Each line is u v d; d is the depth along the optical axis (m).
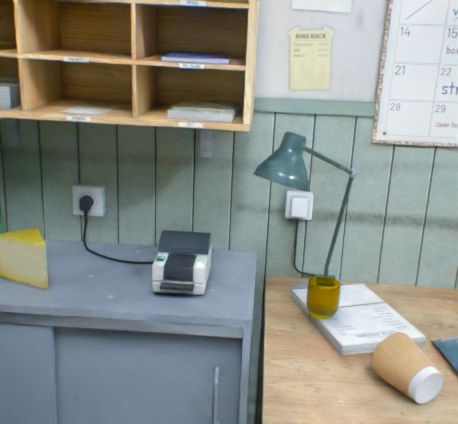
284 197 1.686
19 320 1.373
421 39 1.533
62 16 1.573
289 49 1.571
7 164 1.712
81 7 1.564
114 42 1.583
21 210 1.749
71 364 1.437
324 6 1.533
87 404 1.466
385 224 1.691
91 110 1.446
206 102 1.547
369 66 1.570
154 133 1.659
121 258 1.643
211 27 1.556
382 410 1.158
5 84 1.430
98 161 1.691
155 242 1.753
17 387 1.432
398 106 1.584
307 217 1.661
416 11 1.515
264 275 1.761
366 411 1.152
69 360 1.434
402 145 1.623
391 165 1.642
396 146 1.625
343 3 1.528
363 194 1.669
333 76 1.583
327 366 1.296
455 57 1.540
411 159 1.632
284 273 1.752
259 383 1.863
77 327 1.407
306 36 1.556
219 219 1.718
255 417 1.900
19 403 1.444
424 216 1.677
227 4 1.287
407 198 1.664
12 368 1.418
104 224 1.745
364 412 1.149
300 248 1.727
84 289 1.447
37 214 1.749
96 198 1.686
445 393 1.224
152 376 1.432
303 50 1.566
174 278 1.419
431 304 1.614
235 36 1.558
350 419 1.127
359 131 1.620
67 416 1.479
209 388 1.431
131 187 1.707
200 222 1.724
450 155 1.623
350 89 1.590
